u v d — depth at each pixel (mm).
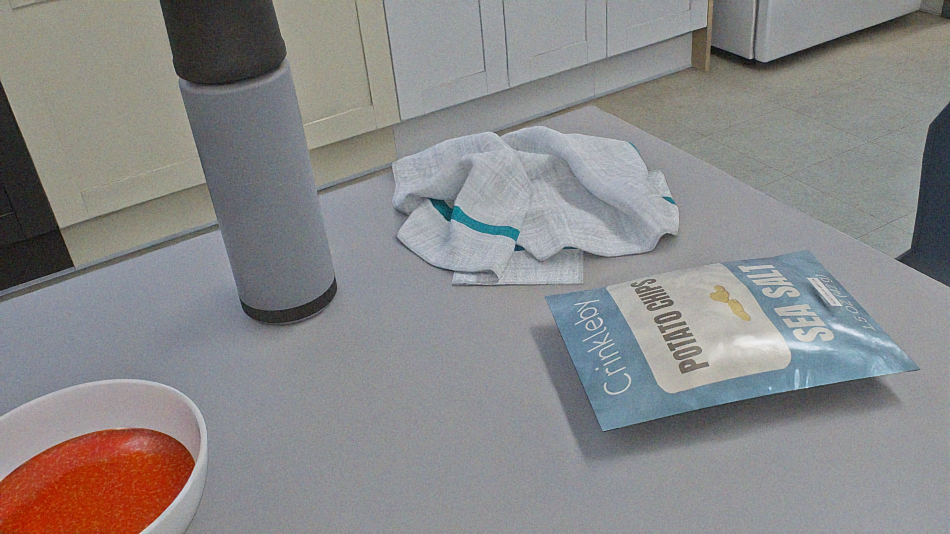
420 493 531
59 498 500
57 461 525
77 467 520
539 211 778
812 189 2219
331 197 853
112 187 2087
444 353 640
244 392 623
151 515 484
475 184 770
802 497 504
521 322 663
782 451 535
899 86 2683
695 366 550
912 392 567
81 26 1908
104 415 543
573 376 608
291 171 628
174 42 574
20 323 719
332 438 577
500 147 815
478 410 587
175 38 571
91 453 529
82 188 2060
